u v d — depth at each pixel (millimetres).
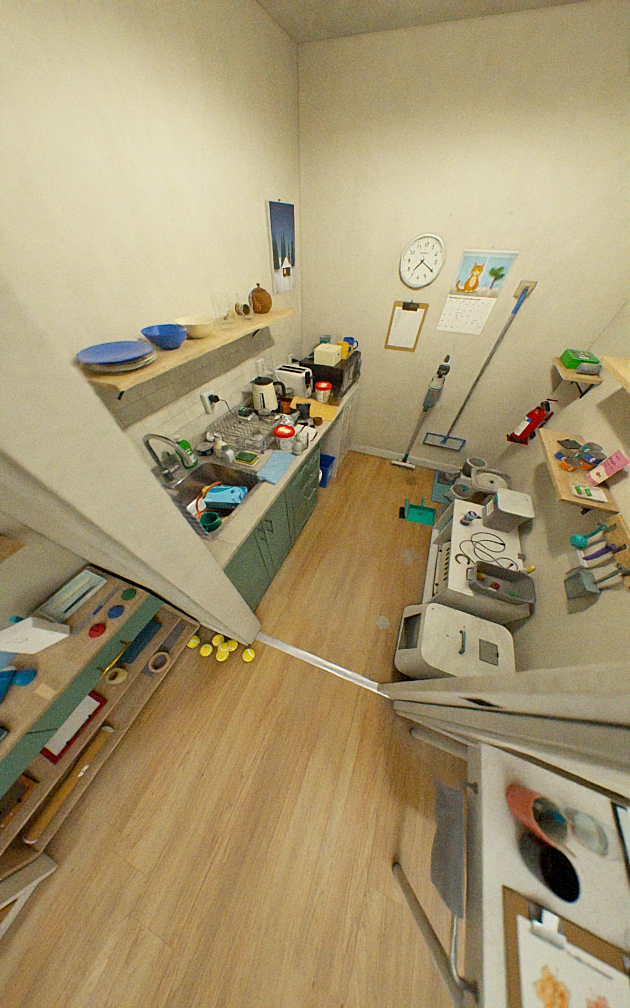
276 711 1312
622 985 499
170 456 1167
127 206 808
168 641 1447
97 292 811
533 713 513
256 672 1425
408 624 1566
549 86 1044
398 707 1259
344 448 2536
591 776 613
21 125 586
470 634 1227
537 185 1223
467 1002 538
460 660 1152
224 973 851
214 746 1220
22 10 541
